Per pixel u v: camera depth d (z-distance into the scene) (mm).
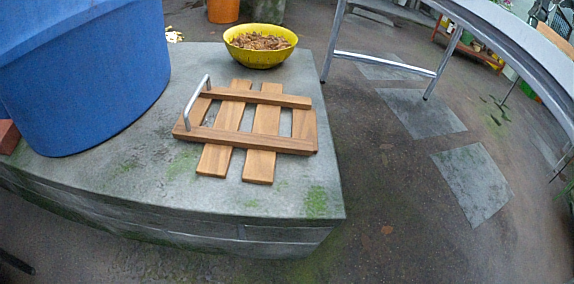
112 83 395
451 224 747
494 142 1180
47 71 260
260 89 645
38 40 210
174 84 628
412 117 1209
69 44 270
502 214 773
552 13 1345
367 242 693
